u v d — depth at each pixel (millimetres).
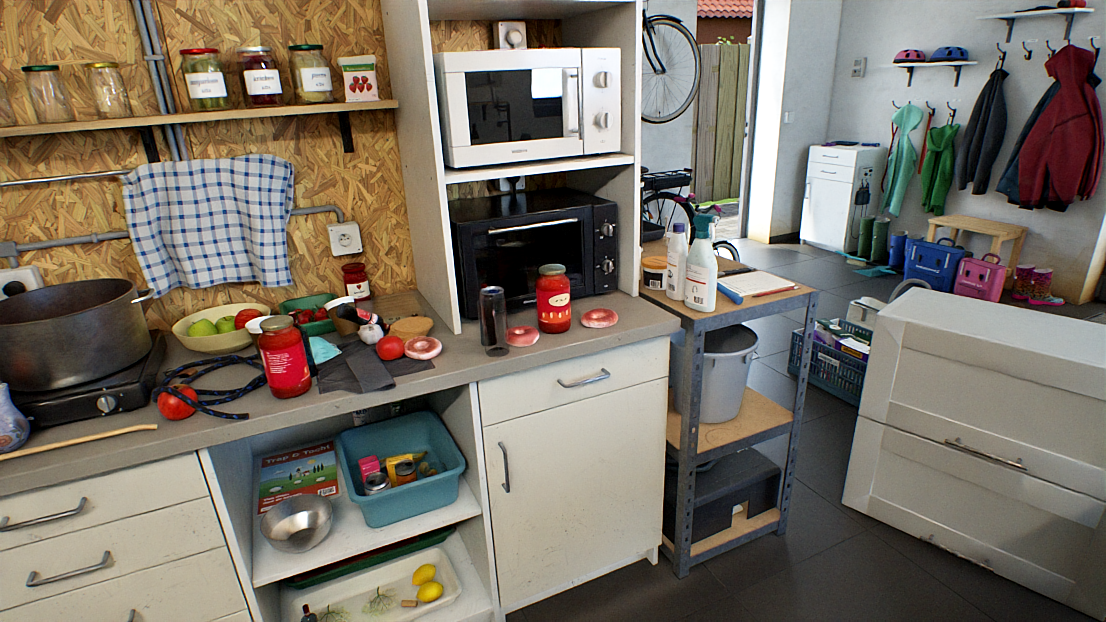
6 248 1381
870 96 4848
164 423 1165
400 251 1812
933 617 1691
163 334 1480
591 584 1875
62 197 1413
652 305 1649
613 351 1546
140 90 1410
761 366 3206
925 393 1838
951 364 1758
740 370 1779
